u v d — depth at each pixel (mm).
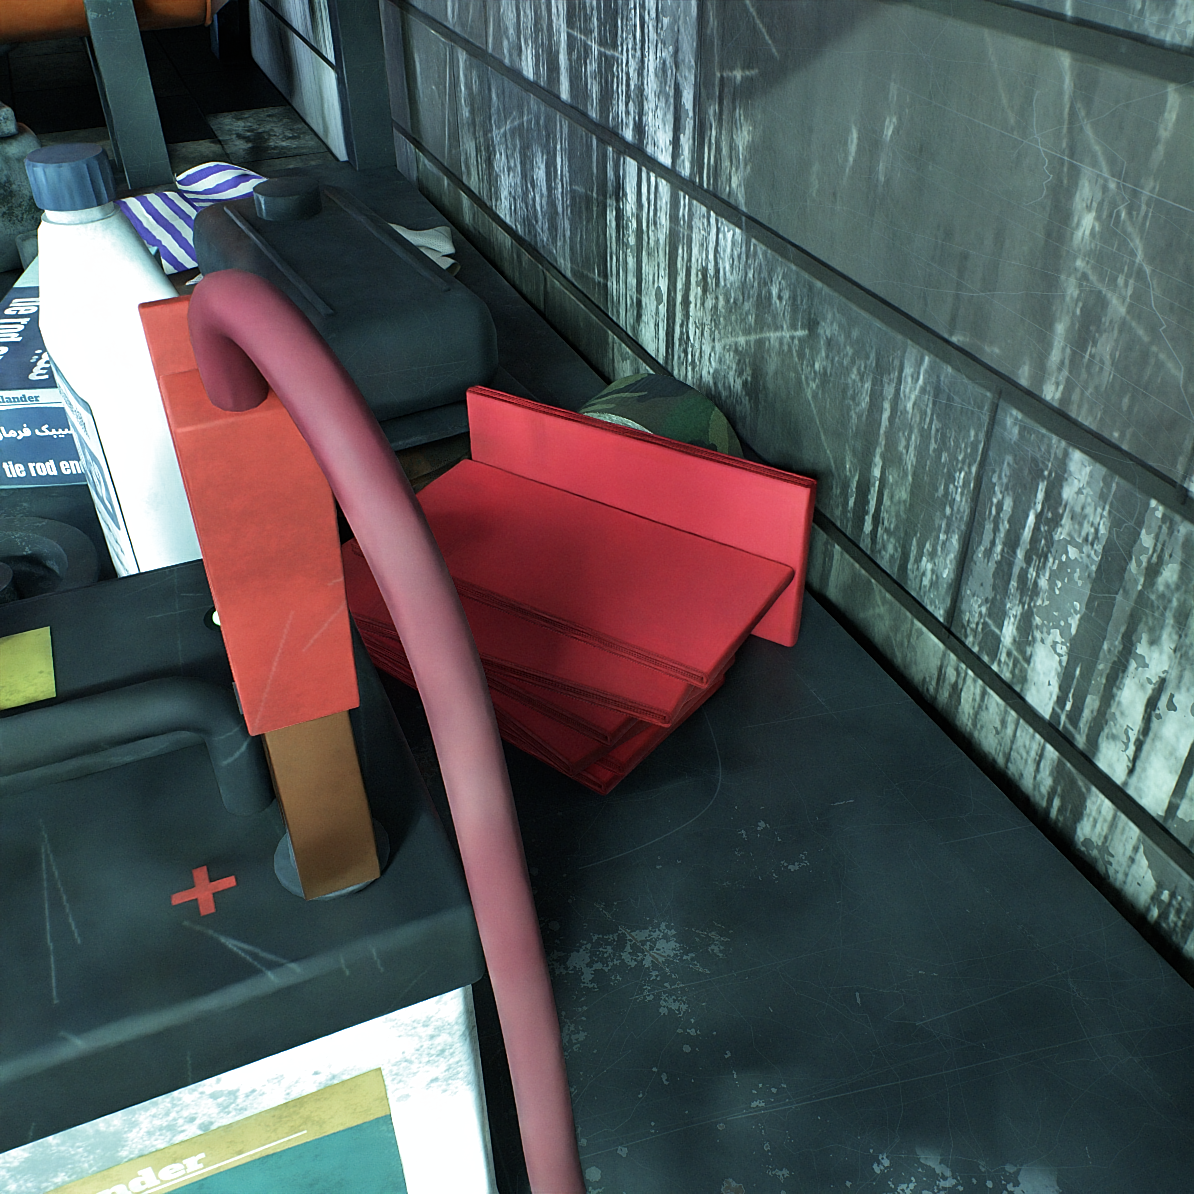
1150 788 496
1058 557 513
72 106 2028
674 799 536
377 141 1283
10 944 265
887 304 583
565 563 587
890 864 504
